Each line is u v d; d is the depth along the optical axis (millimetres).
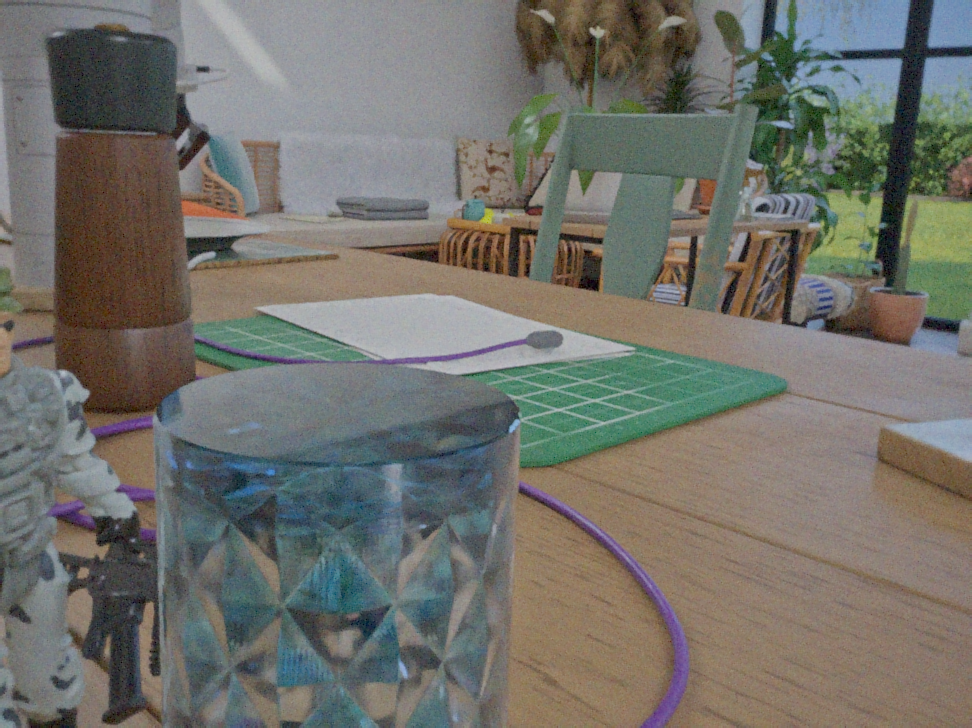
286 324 577
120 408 391
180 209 401
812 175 4998
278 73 4934
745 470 359
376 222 4633
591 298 747
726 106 3050
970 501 337
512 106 6206
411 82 5571
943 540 301
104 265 379
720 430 409
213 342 505
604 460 363
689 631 237
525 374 479
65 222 380
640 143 1357
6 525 136
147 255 385
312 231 4276
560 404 427
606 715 200
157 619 151
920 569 279
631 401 437
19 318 574
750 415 435
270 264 857
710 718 201
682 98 5252
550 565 270
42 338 510
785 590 261
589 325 634
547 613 242
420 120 5674
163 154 387
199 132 1095
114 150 373
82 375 388
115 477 166
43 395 143
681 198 5192
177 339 402
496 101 6094
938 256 9765
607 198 2587
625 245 1368
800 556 284
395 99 5510
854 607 253
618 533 295
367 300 663
